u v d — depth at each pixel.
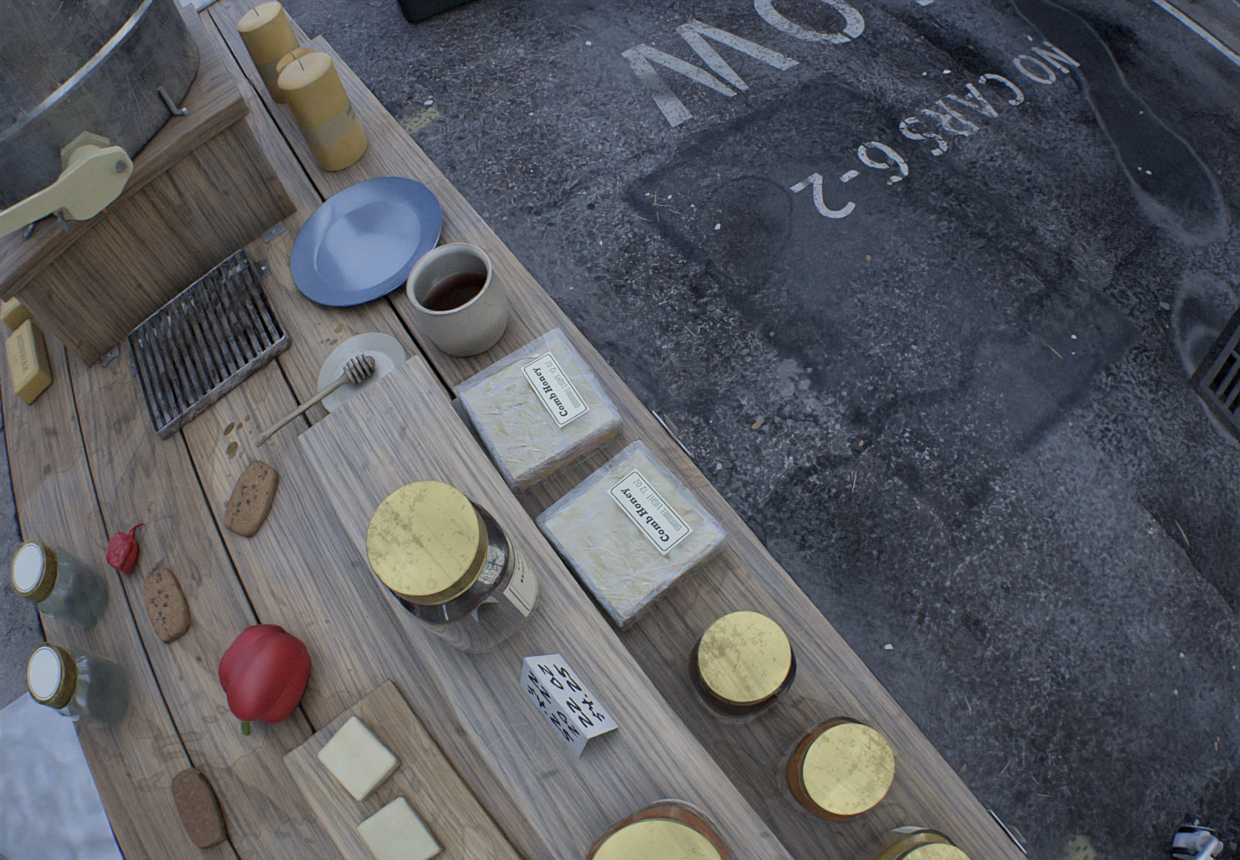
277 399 0.764
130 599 0.671
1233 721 1.193
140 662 0.640
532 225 1.965
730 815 0.451
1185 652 1.290
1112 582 1.391
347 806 0.555
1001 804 1.224
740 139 2.046
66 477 0.749
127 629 0.657
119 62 0.612
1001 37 2.227
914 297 1.759
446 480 0.580
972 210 1.870
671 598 0.614
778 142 2.030
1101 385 1.603
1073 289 1.732
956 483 1.539
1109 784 1.198
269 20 0.882
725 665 0.490
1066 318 1.695
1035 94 2.080
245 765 0.589
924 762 0.546
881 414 1.630
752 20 2.317
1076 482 1.505
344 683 0.621
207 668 0.634
